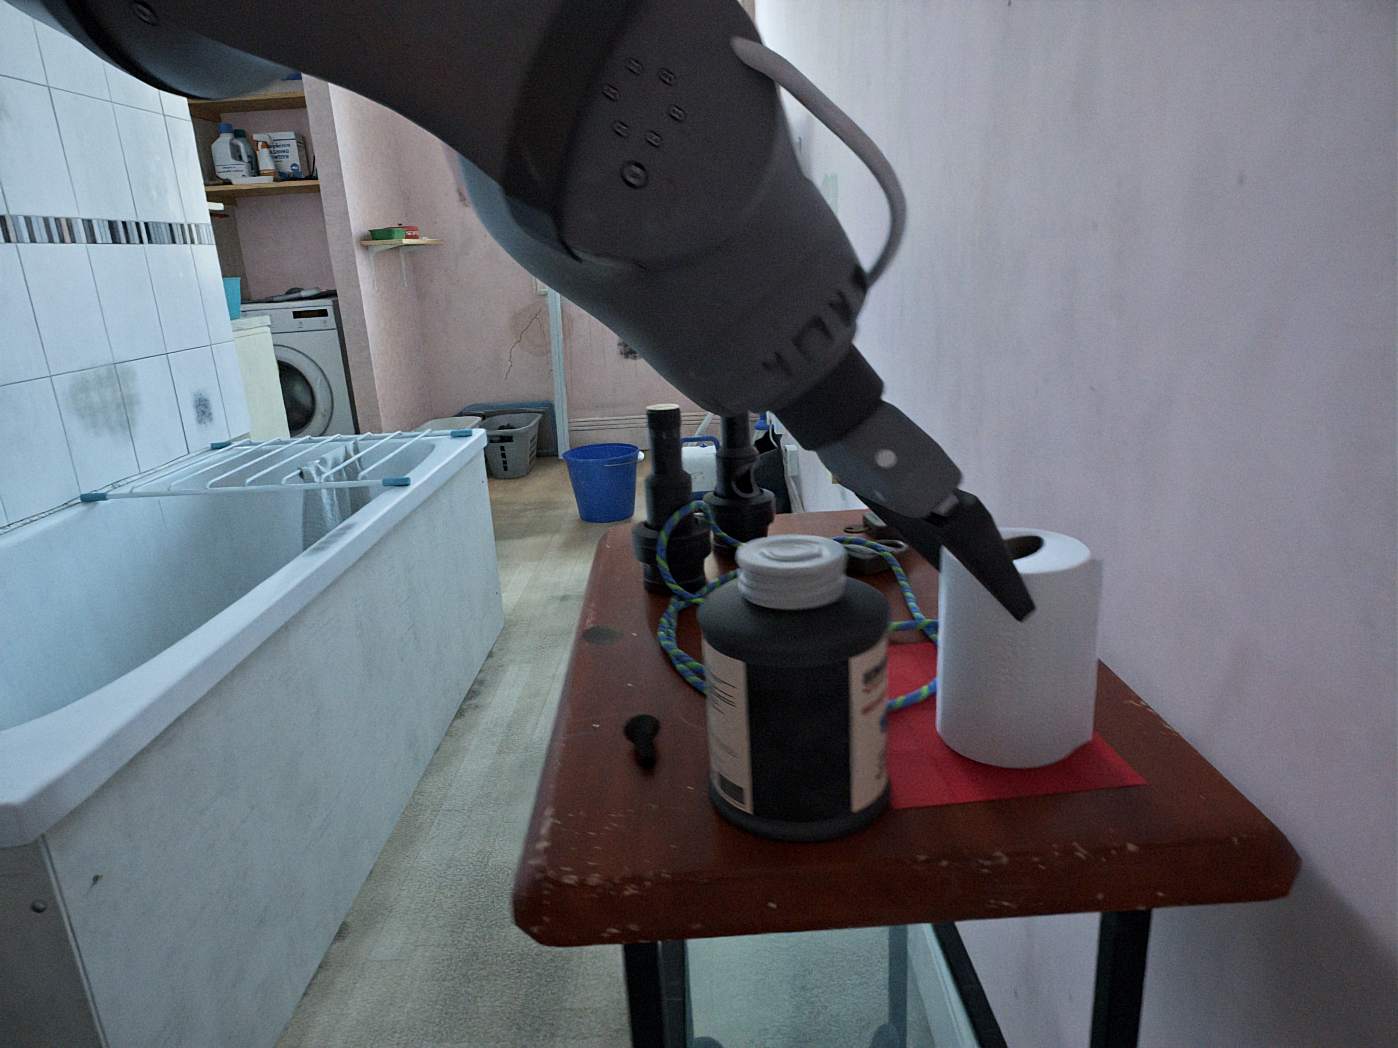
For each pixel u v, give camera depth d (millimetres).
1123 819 417
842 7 1622
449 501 2124
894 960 1041
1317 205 385
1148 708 511
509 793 1767
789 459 3008
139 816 967
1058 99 660
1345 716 383
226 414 2460
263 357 2816
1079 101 623
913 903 392
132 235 2097
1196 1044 525
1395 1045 363
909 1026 1194
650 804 449
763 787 411
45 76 1845
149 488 2030
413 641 1835
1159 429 533
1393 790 358
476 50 282
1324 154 379
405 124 4329
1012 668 444
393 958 1363
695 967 1313
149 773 987
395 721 1716
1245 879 394
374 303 3984
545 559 3126
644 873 400
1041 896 393
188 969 1040
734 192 316
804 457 2767
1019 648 441
